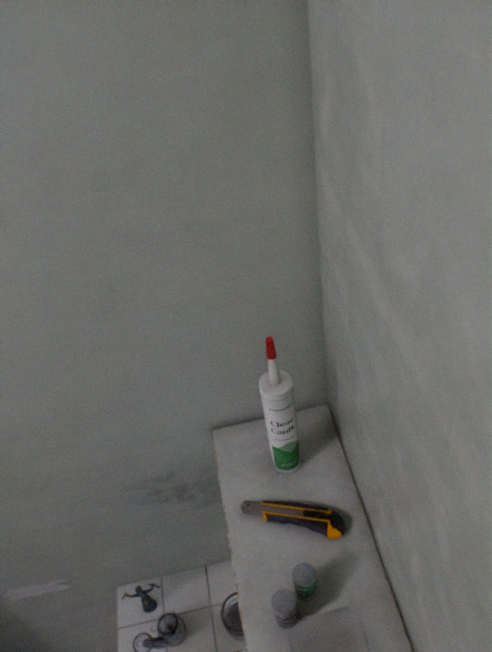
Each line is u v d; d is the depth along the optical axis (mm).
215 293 864
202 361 958
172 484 1188
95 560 1341
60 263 777
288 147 725
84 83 627
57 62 608
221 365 973
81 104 642
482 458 408
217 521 1326
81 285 807
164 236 779
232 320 908
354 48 493
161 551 1372
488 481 406
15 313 819
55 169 687
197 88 654
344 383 878
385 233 518
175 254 802
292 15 621
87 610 1512
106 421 1014
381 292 572
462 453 445
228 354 958
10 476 1068
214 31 617
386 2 403
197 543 1379
